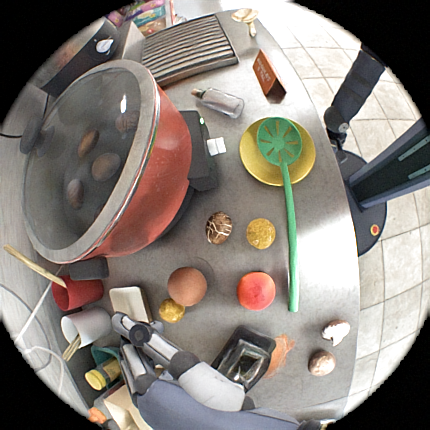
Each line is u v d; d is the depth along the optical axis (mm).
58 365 280
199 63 364
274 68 307
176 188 238
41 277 309
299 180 285
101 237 168
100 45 247
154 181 191
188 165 253
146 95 164
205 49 345
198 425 69
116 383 333
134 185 162
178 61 358
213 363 307
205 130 302
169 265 349
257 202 320
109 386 328
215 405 79
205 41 367
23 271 284
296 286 276
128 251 255
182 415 73
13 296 240
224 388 89
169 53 389
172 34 398
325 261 288
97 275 199
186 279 283
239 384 213
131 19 509
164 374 158
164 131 185
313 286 289
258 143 290
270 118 282
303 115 309
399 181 429
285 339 291
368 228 771
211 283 329
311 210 299
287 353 288
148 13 480
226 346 305
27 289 283
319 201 296
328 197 293
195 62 347
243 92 338
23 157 308
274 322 299
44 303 298
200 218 341
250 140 317
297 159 305
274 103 323
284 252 305
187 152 247
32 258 317
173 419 73
